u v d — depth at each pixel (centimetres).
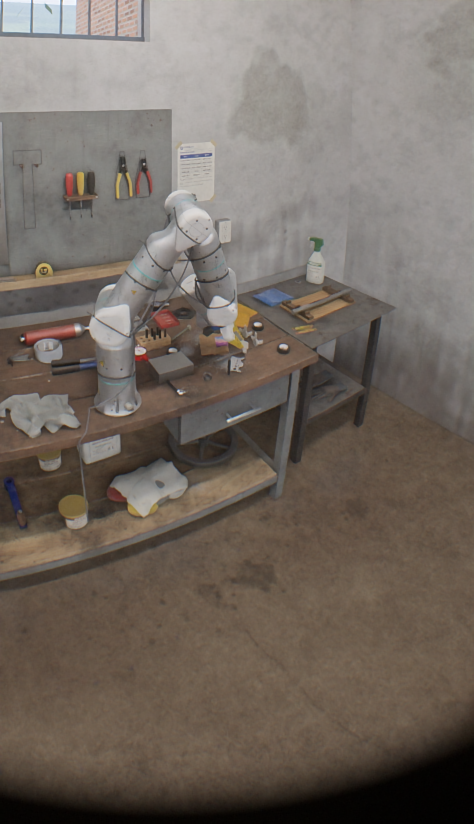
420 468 157.3
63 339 165.2
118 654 81.2
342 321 187.8
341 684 63.9
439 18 206.6
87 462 159.5
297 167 242.9
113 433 114.1
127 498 136.2
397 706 51.6
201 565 120.4
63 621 92.7
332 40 254.9
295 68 241.3
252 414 144.2
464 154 193.6
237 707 61.1
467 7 191.4
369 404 214.8
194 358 153.7
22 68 176.4
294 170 241.9
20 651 78.2
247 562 120.5
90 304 189.2
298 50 242.3
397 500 141.0
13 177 172.0
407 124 226.1
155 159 200.2
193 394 131.4
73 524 122.7
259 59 229.8
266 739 49.3
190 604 102.4
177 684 70.4
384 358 226.9
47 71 181.1
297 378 153.9
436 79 209.3
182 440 130.5
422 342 204.9
